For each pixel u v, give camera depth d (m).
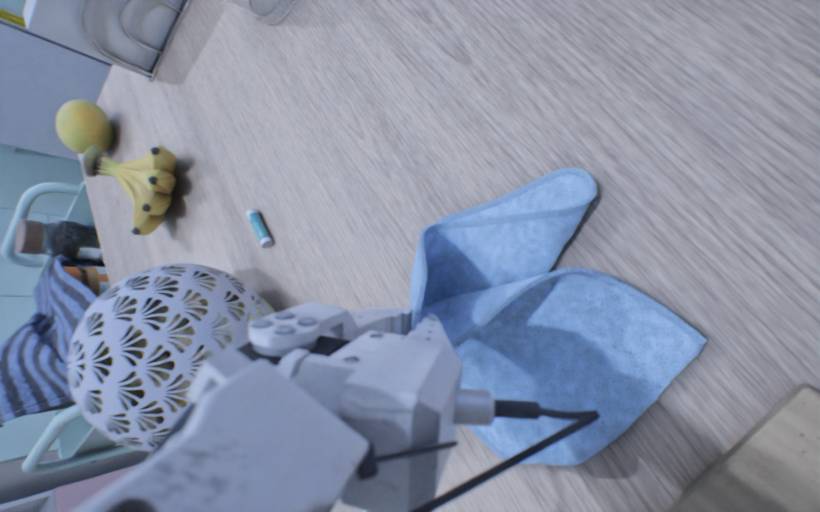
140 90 0.590
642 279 0.211
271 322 0.137
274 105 0.403
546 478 0.233
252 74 0.428
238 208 0.427
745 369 0.186
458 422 0.129
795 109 0.181
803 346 0.175
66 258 0.731
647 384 0.201
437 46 0.295
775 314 0.181
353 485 0.110
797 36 0.183
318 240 0.354
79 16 0.477
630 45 0.222
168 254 0.510
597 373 0.215
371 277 0.317
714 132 0.198
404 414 0.102
